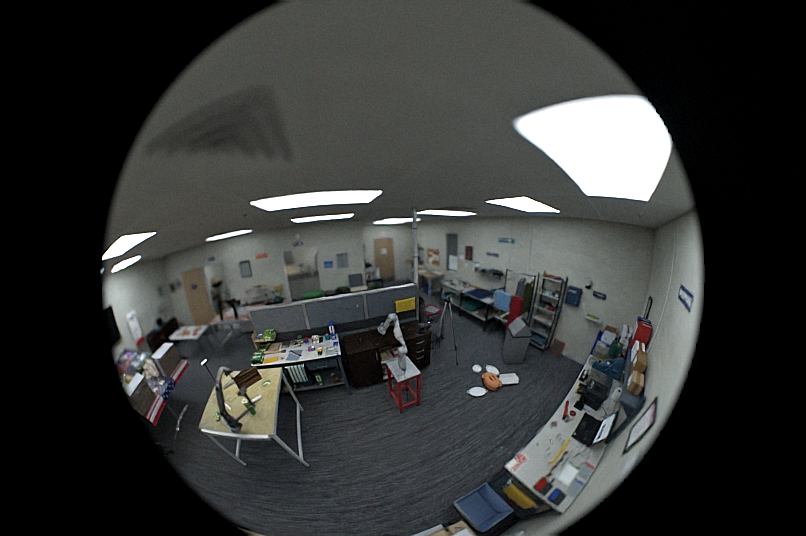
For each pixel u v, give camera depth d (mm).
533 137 399
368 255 7679
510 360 2658
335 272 4746
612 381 766
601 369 1019
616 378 778
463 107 343
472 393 2208
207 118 125
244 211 1282
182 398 913
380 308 2761
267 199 1092
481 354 3089
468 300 4892
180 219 652
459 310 4677
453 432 1618
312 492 720
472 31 80
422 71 216
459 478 985
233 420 709
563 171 607
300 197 1286
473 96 286
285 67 128
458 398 2163
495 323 4160
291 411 1795
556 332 2692
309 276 6097
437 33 101
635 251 1101
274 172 670
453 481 962
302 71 159
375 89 276
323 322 2434
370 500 766
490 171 885
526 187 1094
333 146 566
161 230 563
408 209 2960
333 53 136
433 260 6890
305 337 2301
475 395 2129
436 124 455
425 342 2672
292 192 1115
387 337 2565
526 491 494
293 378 1816
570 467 327
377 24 79
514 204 1893
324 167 774
